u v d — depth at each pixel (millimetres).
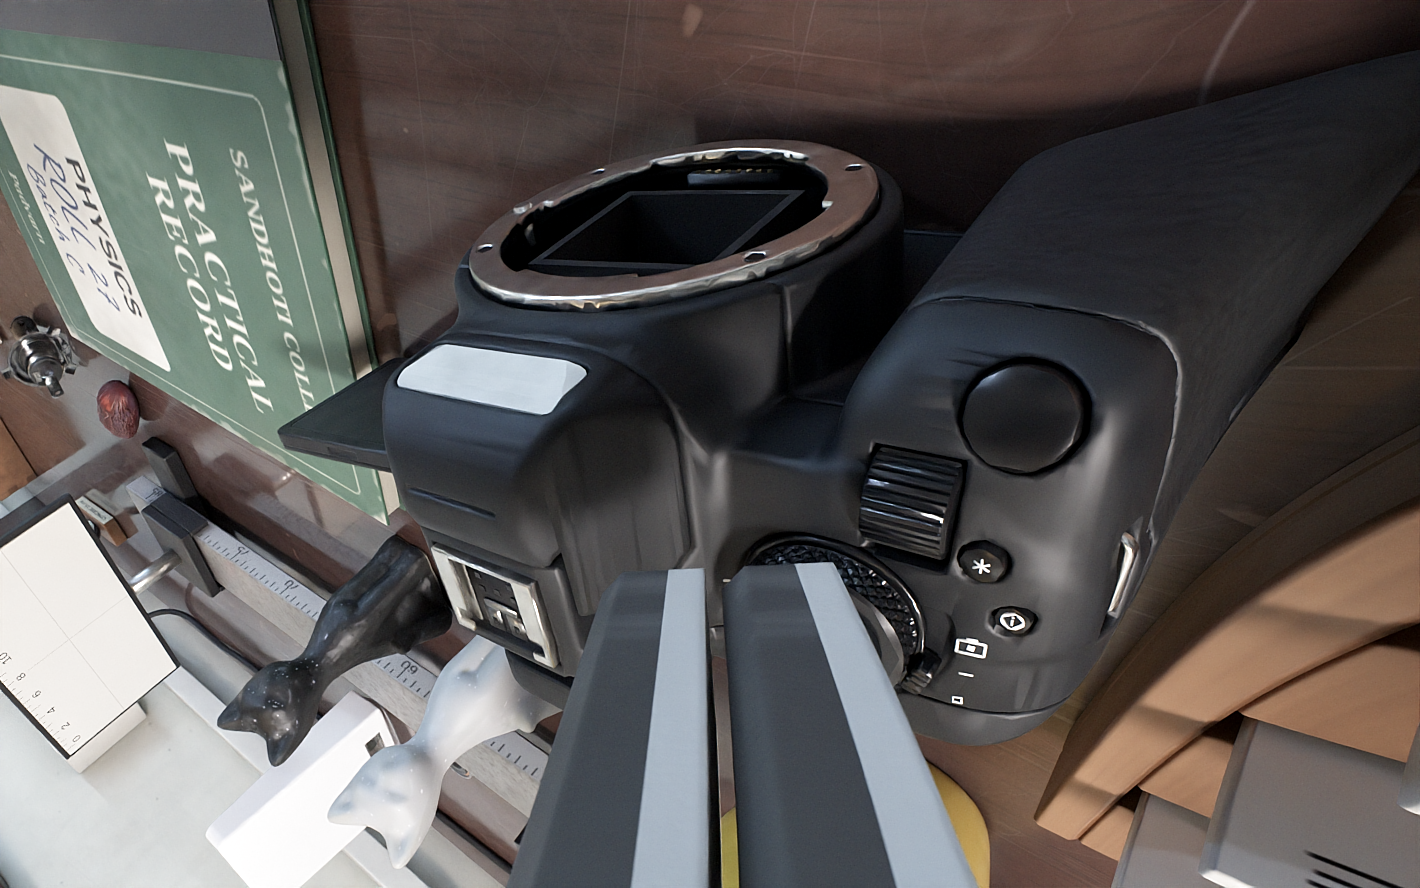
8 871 758
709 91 152
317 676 342
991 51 118
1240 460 130
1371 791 123
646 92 161
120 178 315
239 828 510
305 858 568
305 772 530
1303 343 120
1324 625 114
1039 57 116
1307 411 124
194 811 777
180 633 940
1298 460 128
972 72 121
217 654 909
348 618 347
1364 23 106
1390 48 106
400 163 223
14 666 488
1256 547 127
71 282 429
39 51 296
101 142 307
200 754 821
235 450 453
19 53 308
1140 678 139
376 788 289
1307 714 123
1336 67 108
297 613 471
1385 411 122
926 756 223
